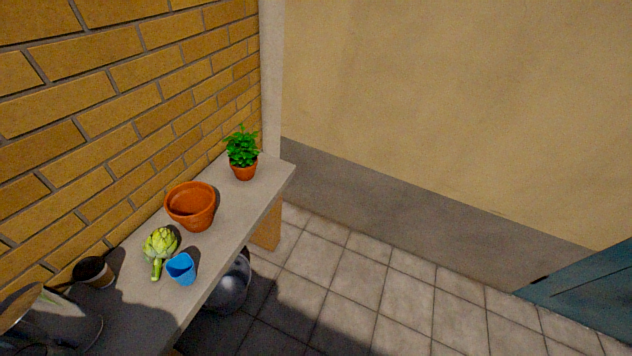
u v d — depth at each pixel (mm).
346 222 1765
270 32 1096
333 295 1460
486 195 1205
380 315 1417
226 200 1010
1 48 461
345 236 1744
